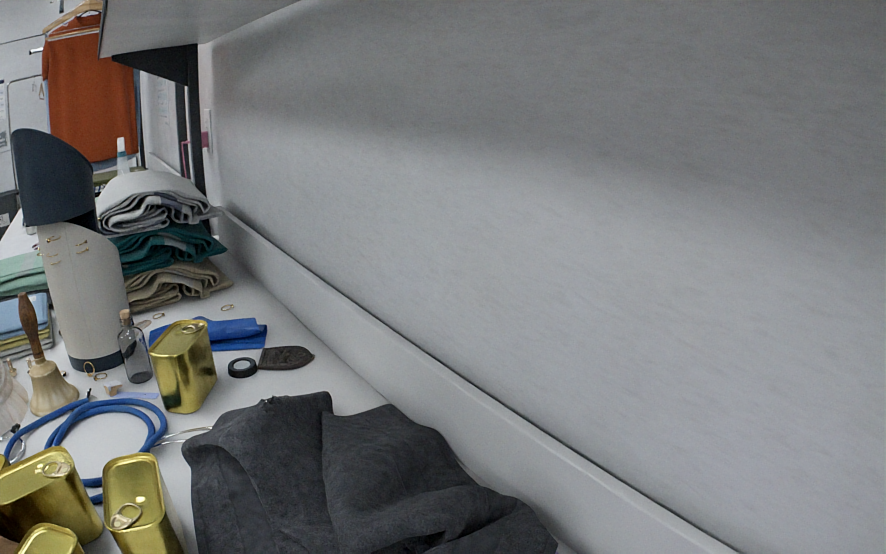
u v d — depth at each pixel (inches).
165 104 71.38
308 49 26.82
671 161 12.15
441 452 21.18
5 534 13.07
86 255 24.28
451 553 14.25
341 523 15.40
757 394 11.40
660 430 14.12
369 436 21.83
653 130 12.33
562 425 17.47
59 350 28.29
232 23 31.34
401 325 24.82
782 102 9.38
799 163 9.44
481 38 16.35
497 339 19.32
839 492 9.63
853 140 8.26
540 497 17.49
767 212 10.37
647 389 14.27
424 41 18.74
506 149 16.76
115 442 20.89
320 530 16.84
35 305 29.60
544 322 17.16
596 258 14.85
